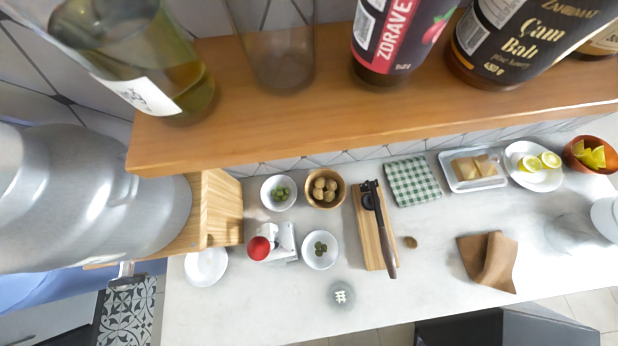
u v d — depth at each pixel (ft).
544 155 1.747
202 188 1.125
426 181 1.802
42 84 0.668
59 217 0.569
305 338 1.448
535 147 1.872
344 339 3.804
